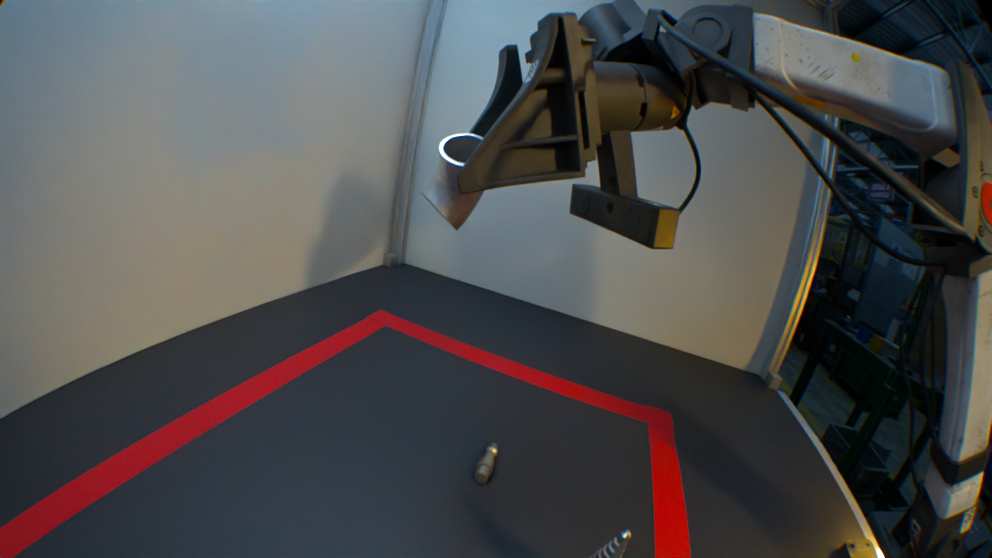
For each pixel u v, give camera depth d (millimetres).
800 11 331
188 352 301
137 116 191
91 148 146
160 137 232
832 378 2435
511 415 361
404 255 811
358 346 428
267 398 288
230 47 272
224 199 353
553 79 170
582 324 666
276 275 483
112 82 141
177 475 163
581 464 302
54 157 100
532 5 561
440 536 206
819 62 112
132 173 210
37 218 95
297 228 503
